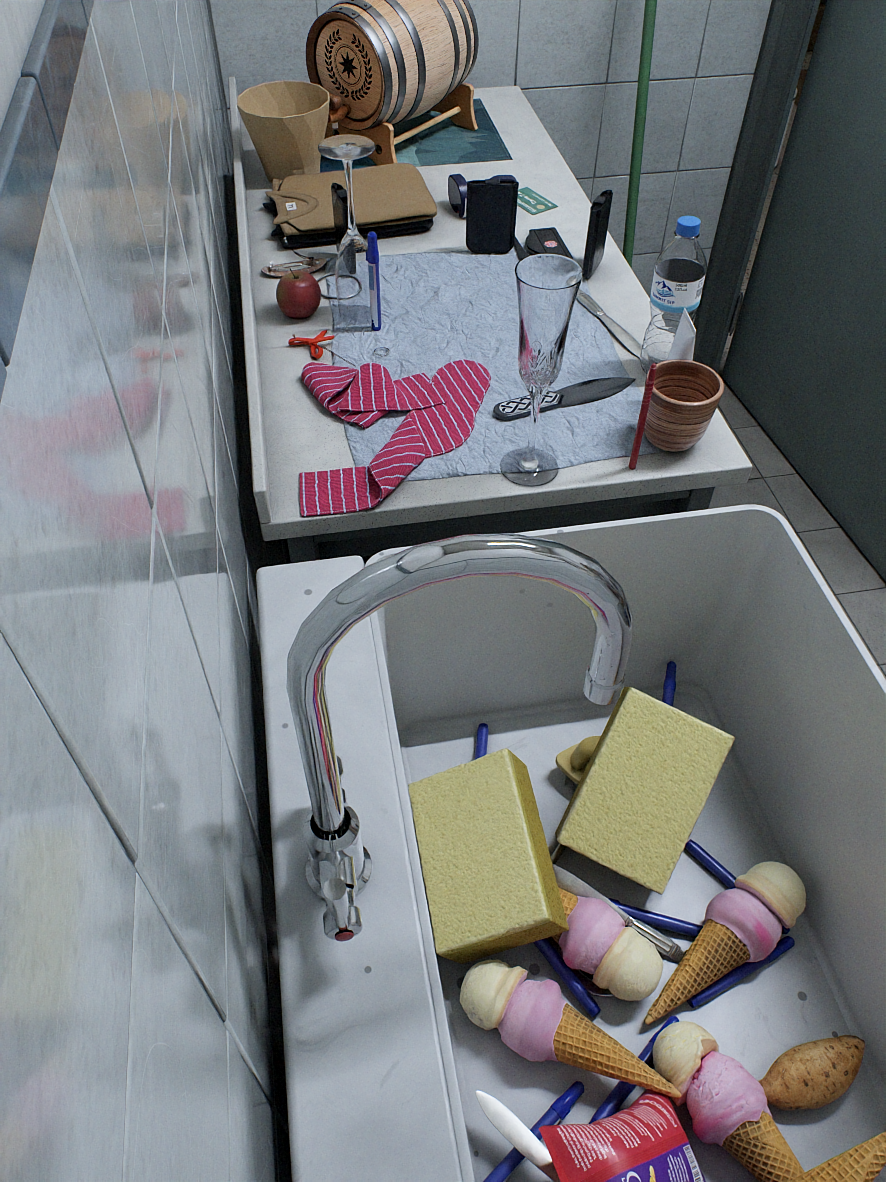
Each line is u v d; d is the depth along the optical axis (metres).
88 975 0.277
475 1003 0.906
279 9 1.755
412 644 1.073
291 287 1.237
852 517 2.159
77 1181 0.245
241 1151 0.500
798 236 2.152
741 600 1.096
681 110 2.035
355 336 1.250
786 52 1.969
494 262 1.384
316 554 1.809
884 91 1.803
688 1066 0.857
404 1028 0.651
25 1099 0.218
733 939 0.945
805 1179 0.769
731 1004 0.958
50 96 0.358
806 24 1.929
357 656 0.873
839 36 1.895
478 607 1.047
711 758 0.992
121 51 0.584
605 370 1.198
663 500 1.201
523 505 1.056
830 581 2.099
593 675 0.578
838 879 0.950
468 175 1.583
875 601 2.058
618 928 0.947
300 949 0.688
